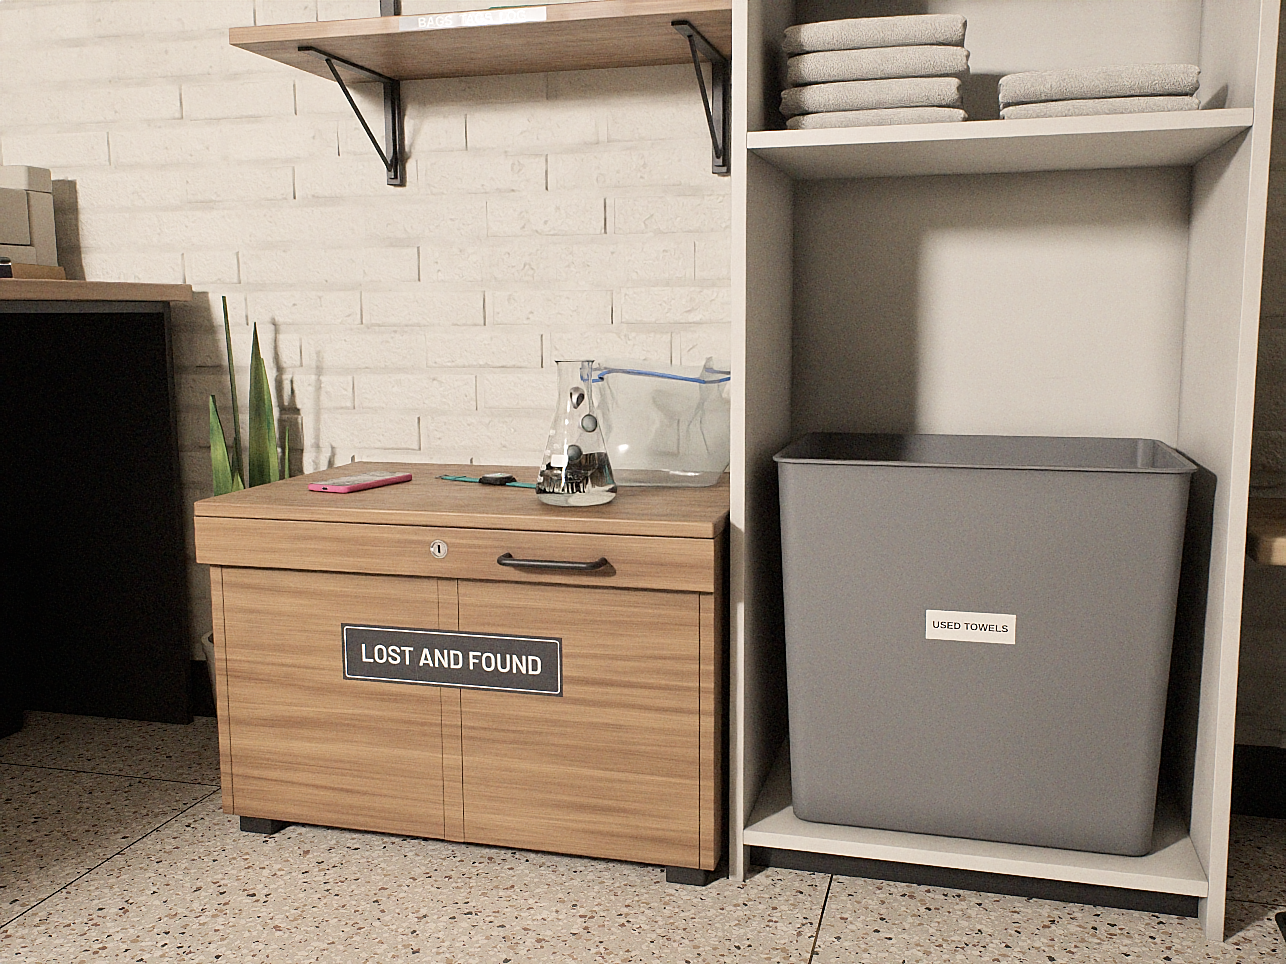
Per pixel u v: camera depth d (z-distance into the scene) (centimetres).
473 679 152.9
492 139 187.6
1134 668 138.4
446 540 149.0
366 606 155.6
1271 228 160.9
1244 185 128.5
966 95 167.3
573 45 164.9
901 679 145.7
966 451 169.9
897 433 172.9
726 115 175.9
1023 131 131.4
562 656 149.3
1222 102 142.0
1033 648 141.0
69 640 214.5
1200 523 146.9
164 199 204.2
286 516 154.5
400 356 196.4
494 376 192.5
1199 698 144.4
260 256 200.8
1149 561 135.9
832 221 174.2
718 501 154.9
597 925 140.9
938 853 144.1
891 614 144.7
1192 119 126.9
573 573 145.1
